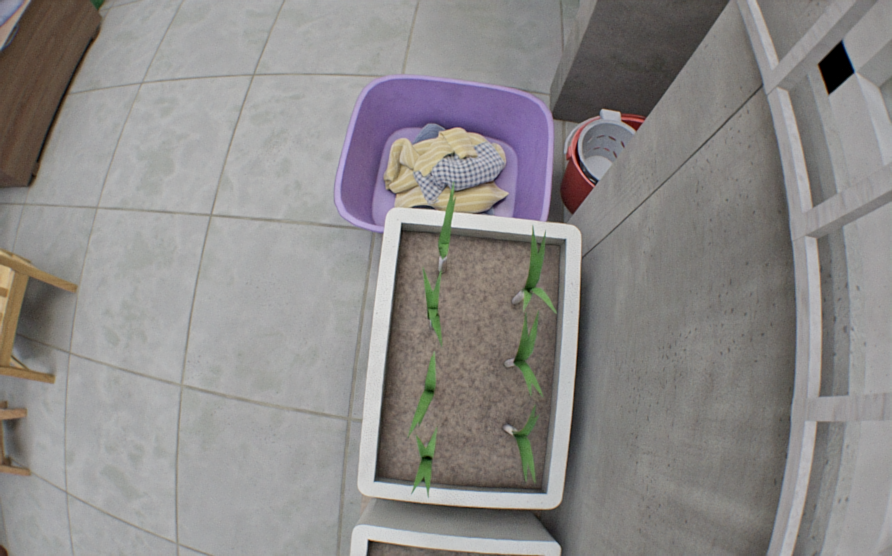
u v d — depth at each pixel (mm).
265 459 1160
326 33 1443
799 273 237
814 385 214
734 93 375
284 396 1198
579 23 1022
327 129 1361
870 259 216
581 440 764
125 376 1188
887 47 173
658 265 555
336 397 1203
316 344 1230
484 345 761
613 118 1094
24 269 987
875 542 149
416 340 759
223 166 1334
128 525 1084
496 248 794
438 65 1417
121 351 1203
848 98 228
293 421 1185
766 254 326
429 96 1237
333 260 1278
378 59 1419
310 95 1387
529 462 528
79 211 1295
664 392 491
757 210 342
